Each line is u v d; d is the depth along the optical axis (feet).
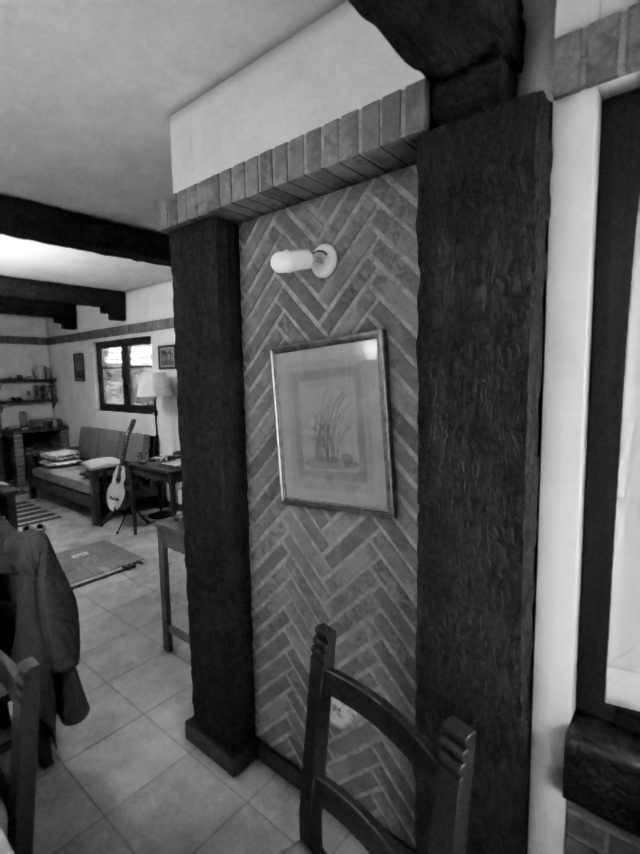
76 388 22.634
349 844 5.030
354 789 5.172
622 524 3.134
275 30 4.756
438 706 3.906
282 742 5.889
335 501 4.926
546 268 3.256
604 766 3.179
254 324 5.522
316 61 4.672
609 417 3.277
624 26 2.827
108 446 19.246
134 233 10.792
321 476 5.018
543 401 3.362
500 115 3.172
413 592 4.453
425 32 3.014
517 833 3.583
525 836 3.652
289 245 5.058
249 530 5.934
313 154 4.160
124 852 4.987
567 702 3.445
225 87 5.540
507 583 3.466
